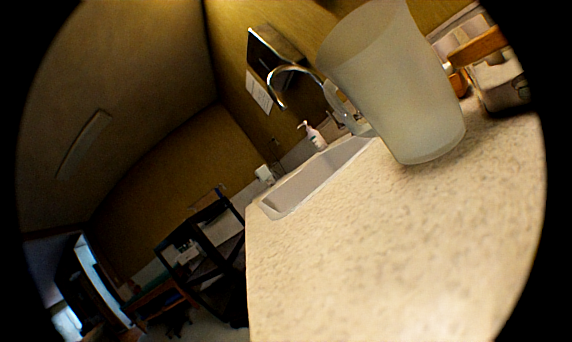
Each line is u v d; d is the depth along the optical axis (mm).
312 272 96
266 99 1324
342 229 118
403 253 59
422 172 96
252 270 151
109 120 1152
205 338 1110
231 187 2777
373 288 55
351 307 54
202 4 844
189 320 1514
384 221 90
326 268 91
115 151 1680
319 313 61
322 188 253
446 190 63
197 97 2310
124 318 1991
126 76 975
